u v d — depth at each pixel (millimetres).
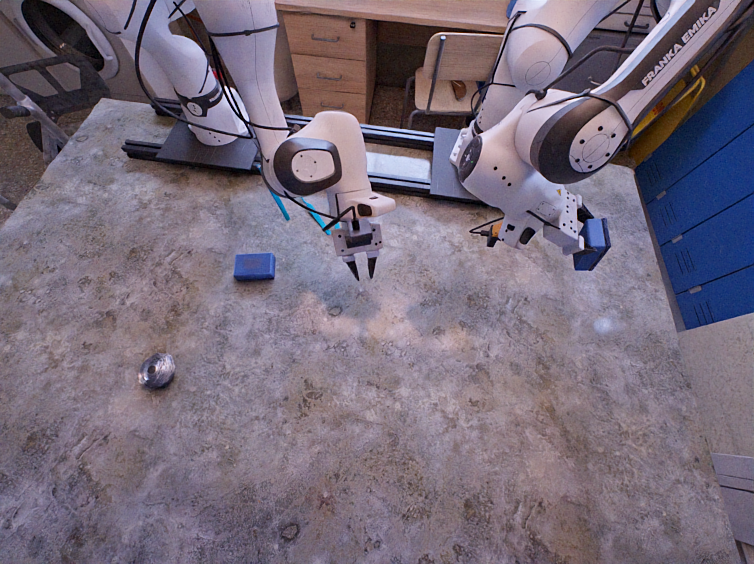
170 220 850
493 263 834
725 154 1363
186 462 616
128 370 684
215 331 728
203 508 587
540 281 817
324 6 1314
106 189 885
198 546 563
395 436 650
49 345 699
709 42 309
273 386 682
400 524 588
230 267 798
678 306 1537
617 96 324
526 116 412
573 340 753
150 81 1843
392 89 2254
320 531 579
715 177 1394
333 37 1430
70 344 702
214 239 831
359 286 790
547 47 532
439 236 863
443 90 1560
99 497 587
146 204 869
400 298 781
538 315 777
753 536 663
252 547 565
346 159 502
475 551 576
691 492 629
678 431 677
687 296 1462
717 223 1365
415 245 848
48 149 1533
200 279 781
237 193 897
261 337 726
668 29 303
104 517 575
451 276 813
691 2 295
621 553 583
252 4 382
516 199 476
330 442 641
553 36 527
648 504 618
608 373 723
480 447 648
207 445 630
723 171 1364
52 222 833
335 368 703
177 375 684
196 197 886
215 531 573
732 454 725
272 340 724
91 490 591
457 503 606
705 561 583
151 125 997
